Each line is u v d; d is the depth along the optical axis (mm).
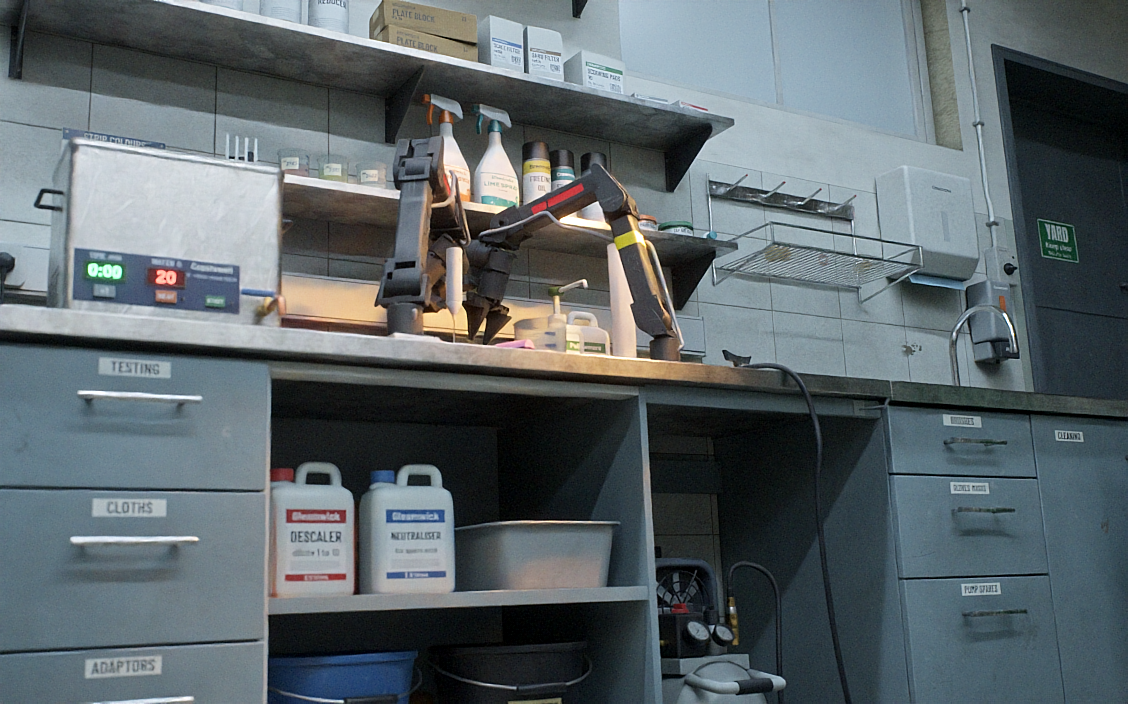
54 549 1637
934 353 3505
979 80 3890
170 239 1857
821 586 2639
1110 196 4509
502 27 2754
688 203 3140
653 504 2887
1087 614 2701
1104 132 4568
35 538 1628
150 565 1697
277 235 1949
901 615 2437
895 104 3830
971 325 3591
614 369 2149
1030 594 2618
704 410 2579
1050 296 4193
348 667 1895
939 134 3863
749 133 3313
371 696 1891
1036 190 4283
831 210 3387
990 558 2577
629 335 2912
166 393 1757
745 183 3258
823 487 2657
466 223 2429
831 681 2590
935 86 3894
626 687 2177
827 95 3676
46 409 1669
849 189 3464
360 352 1905
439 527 2037
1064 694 2612
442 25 2651
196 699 1691
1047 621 2628
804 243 3326
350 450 2507
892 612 2455
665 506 2904
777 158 3348
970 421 2633
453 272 2283
